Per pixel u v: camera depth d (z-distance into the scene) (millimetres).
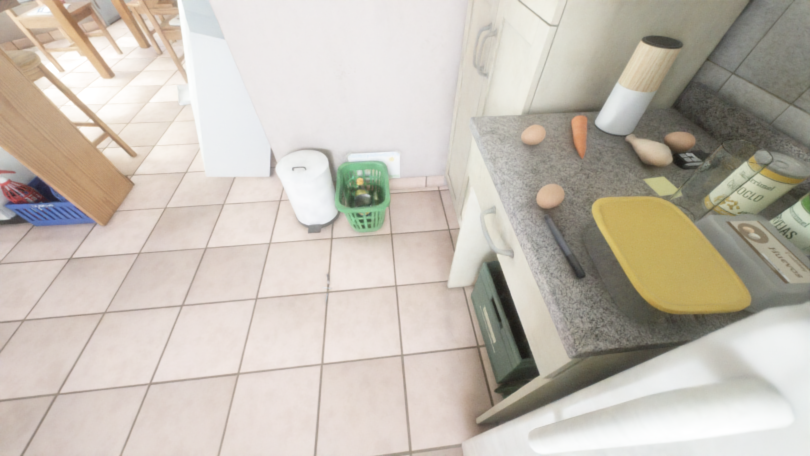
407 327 1317
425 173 1832
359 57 1278
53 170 1411
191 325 1303
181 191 1840
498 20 887
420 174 1834
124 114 2396
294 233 1645
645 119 761
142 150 2098
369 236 1642
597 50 682
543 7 652
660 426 158
